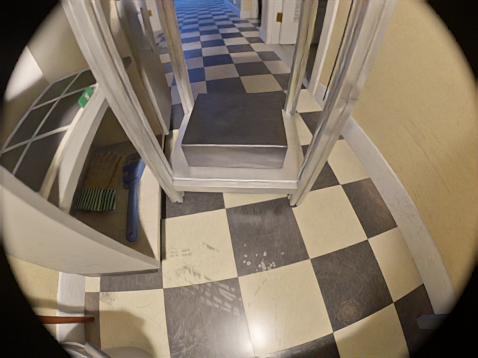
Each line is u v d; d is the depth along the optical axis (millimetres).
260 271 534
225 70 1274
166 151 818
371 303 455
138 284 501
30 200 137
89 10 175
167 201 673
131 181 568
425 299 430
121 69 280
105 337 393
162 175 506
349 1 579
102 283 491
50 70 395
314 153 412
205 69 1293
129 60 452
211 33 1887
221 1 3768
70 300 393
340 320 437
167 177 517
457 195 365
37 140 254
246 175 558
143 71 517
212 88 1124
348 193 686
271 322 448
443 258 406
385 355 353
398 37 444
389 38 479
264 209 654
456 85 314
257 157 530
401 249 544
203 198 681
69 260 304
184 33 1950
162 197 682
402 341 367
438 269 411
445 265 395
